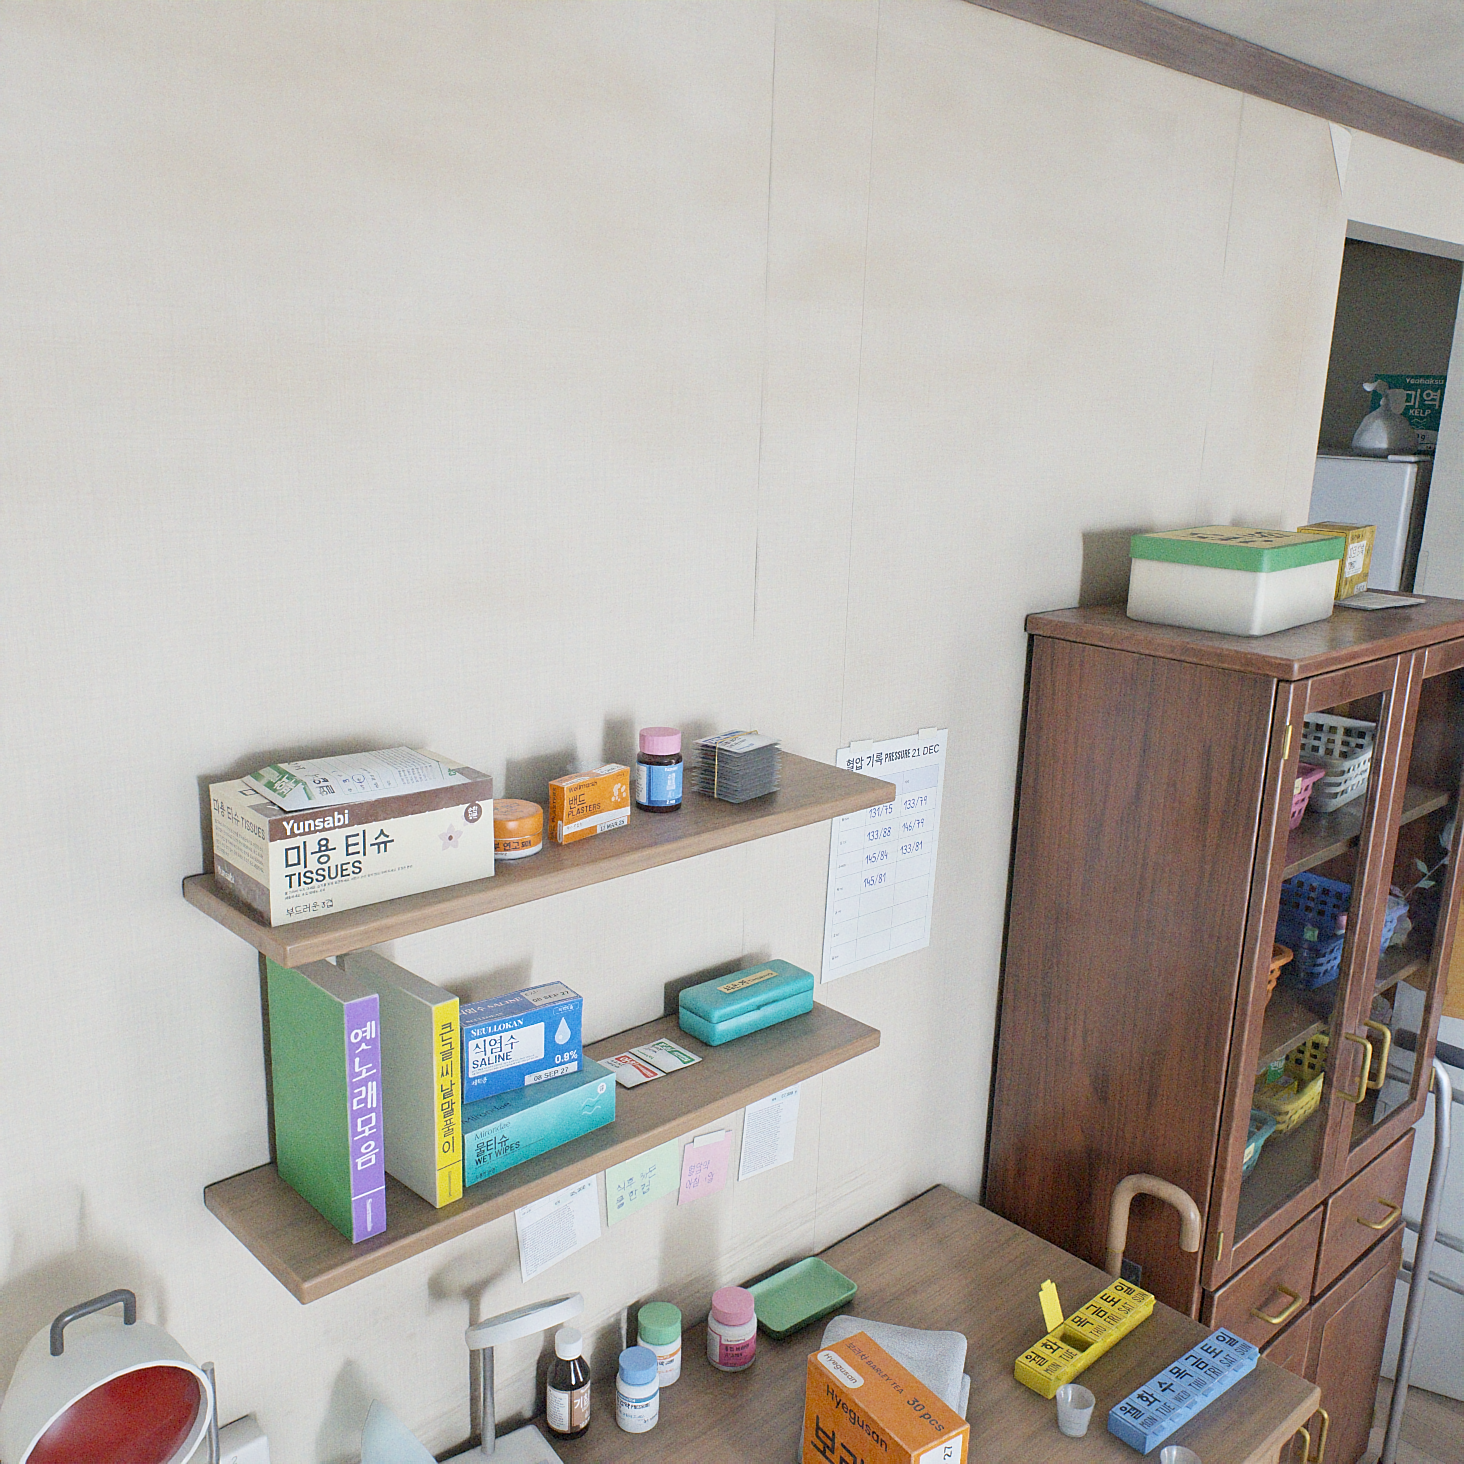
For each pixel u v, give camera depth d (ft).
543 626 4.384
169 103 3.326
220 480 3.592
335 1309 4.366
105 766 3.538
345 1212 3.724
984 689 6.066
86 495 3.376
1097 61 5.723
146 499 3.474
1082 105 5.713
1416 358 12.708
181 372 3.470
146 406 3.429
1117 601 6.604
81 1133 3.689
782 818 4.443
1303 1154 7.073
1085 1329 5.472
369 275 3.756
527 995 4.278
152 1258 3.902
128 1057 3.735
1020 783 6.407
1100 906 6.118
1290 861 5.978
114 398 3.375
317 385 3.718
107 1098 3.718
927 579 5.645
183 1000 3.810
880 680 5.570
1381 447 11.180
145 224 3.343
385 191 3.739
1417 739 7.214
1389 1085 7.591
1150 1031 6.028
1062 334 5.935
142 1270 3.889
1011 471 5.884
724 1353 5.285
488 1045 4.120
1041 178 5.627
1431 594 10.723
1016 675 6.211
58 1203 3.684
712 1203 5.511
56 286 3.238
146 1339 3.318
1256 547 5.705
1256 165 6.727
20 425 3.245
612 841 4.125
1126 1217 6.097
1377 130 7.438
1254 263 6.898
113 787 3.562
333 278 3.689
